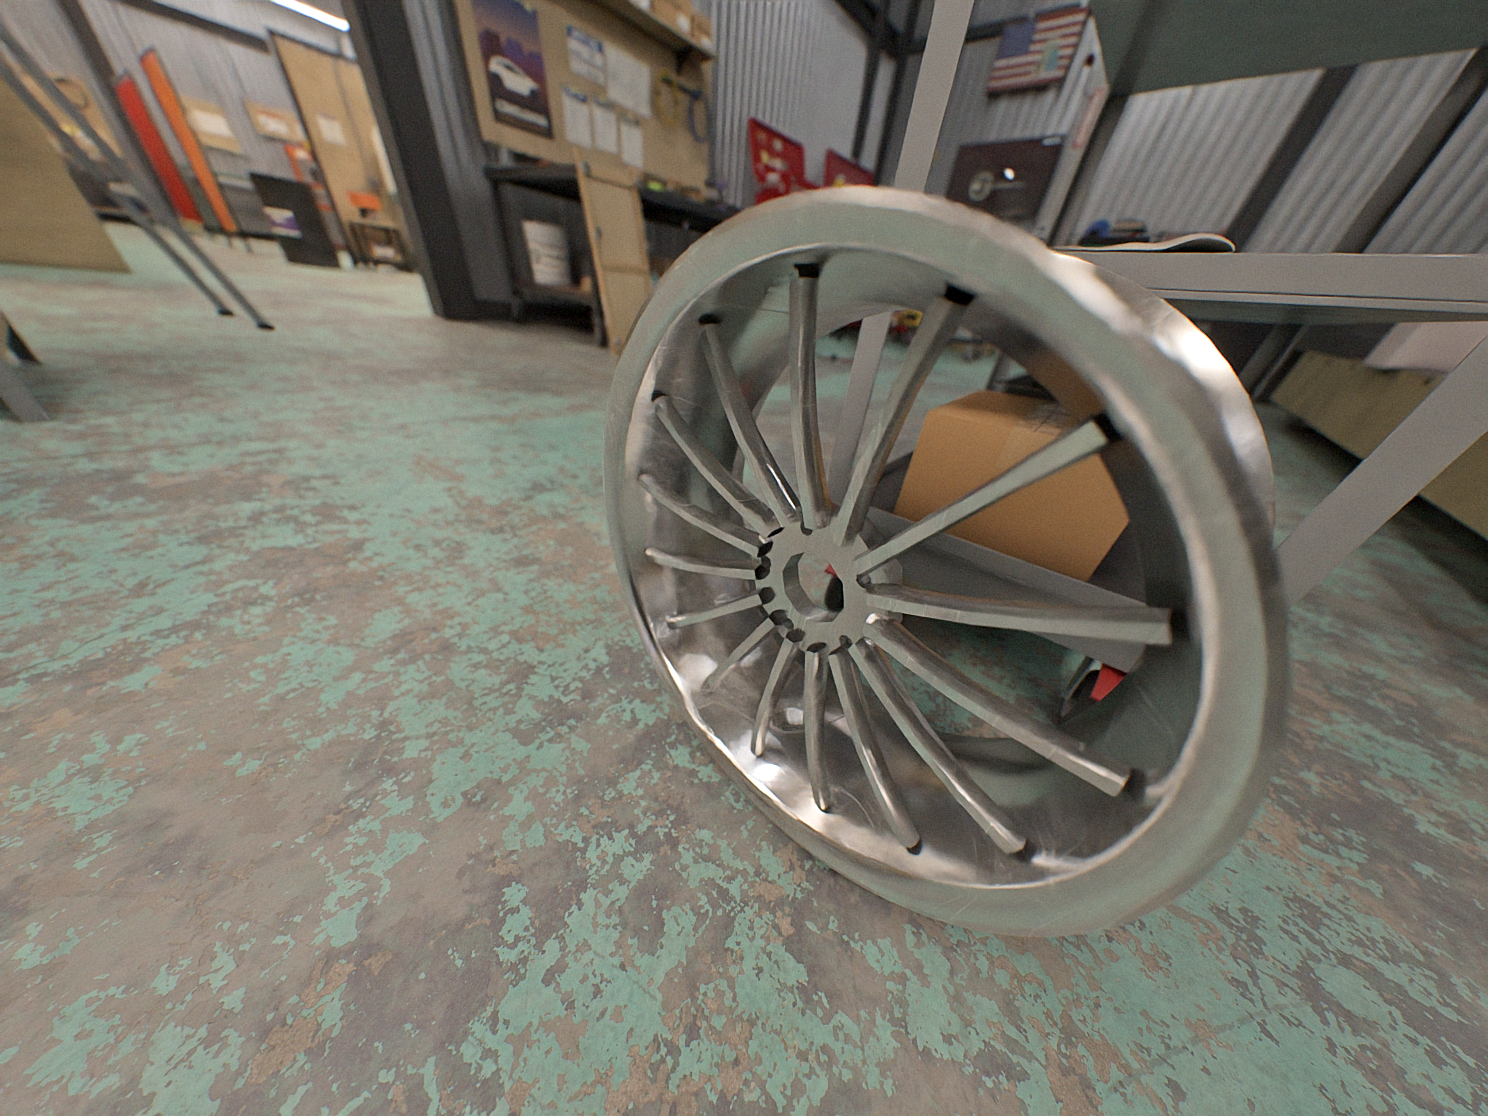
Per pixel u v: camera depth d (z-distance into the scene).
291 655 0.589
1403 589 1.079
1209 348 0.276
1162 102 4.952
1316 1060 0.364
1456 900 0.482
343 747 0.490
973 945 0.395
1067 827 0.266
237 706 0.522
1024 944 0.400
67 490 0.869
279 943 0.356
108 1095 0.294
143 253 4.681
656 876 0.412
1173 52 0.749
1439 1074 0.367
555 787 0.471
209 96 9.017
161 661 0.565
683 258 0.280
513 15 3.053
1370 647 0.860
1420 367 1.706
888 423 0.249
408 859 0.408
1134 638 0.201
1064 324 0.164
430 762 0.483
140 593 0.660
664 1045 0.327
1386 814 0.558
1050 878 0.257
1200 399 0.145
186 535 0.787
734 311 0.316
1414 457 0.344
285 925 0.365
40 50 7.770
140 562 0.717
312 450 1.141
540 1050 0.320
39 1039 0.311
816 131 5.624
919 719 0.326
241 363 1.739
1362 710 0.710
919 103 0.441
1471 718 0.721
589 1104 0.303
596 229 2.670
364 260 7.083
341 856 0.406
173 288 3.051
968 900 0.299
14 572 0.673
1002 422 0.564
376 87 2.791
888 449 0.267
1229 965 0.408
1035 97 5.497
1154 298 0.285
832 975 0.367
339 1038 0.319
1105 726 0.283
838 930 0.392
